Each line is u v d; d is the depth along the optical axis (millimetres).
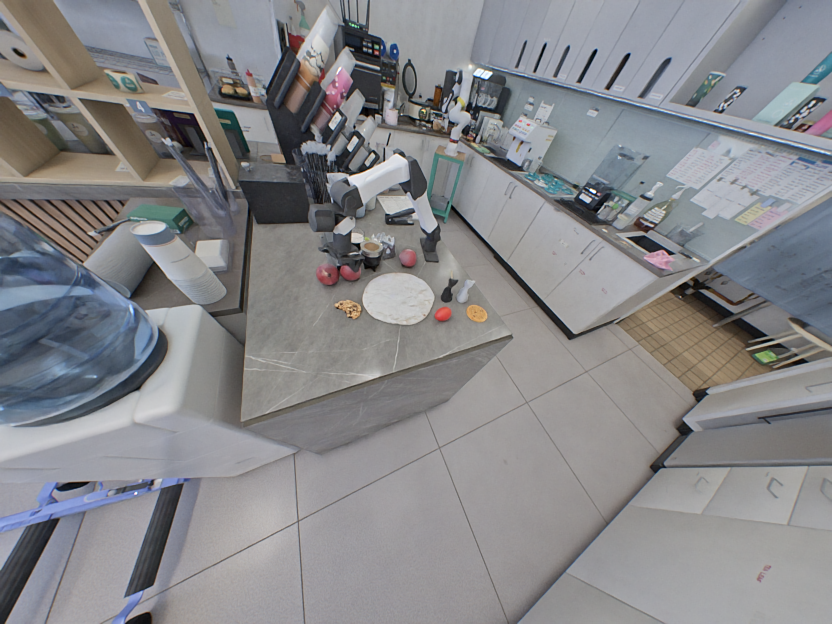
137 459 512
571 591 895
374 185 596
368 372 599
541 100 2653
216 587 847
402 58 2762
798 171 1361
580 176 2444
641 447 1570
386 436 1291
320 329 654
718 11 1287
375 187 602
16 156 776
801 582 603
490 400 1567
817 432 1056
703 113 1406
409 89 2878
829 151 1109
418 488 1166
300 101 963
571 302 2017
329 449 1147
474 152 2739
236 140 1221
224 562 888
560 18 1991
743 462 1109
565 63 2027
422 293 828
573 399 1712
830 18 1197
